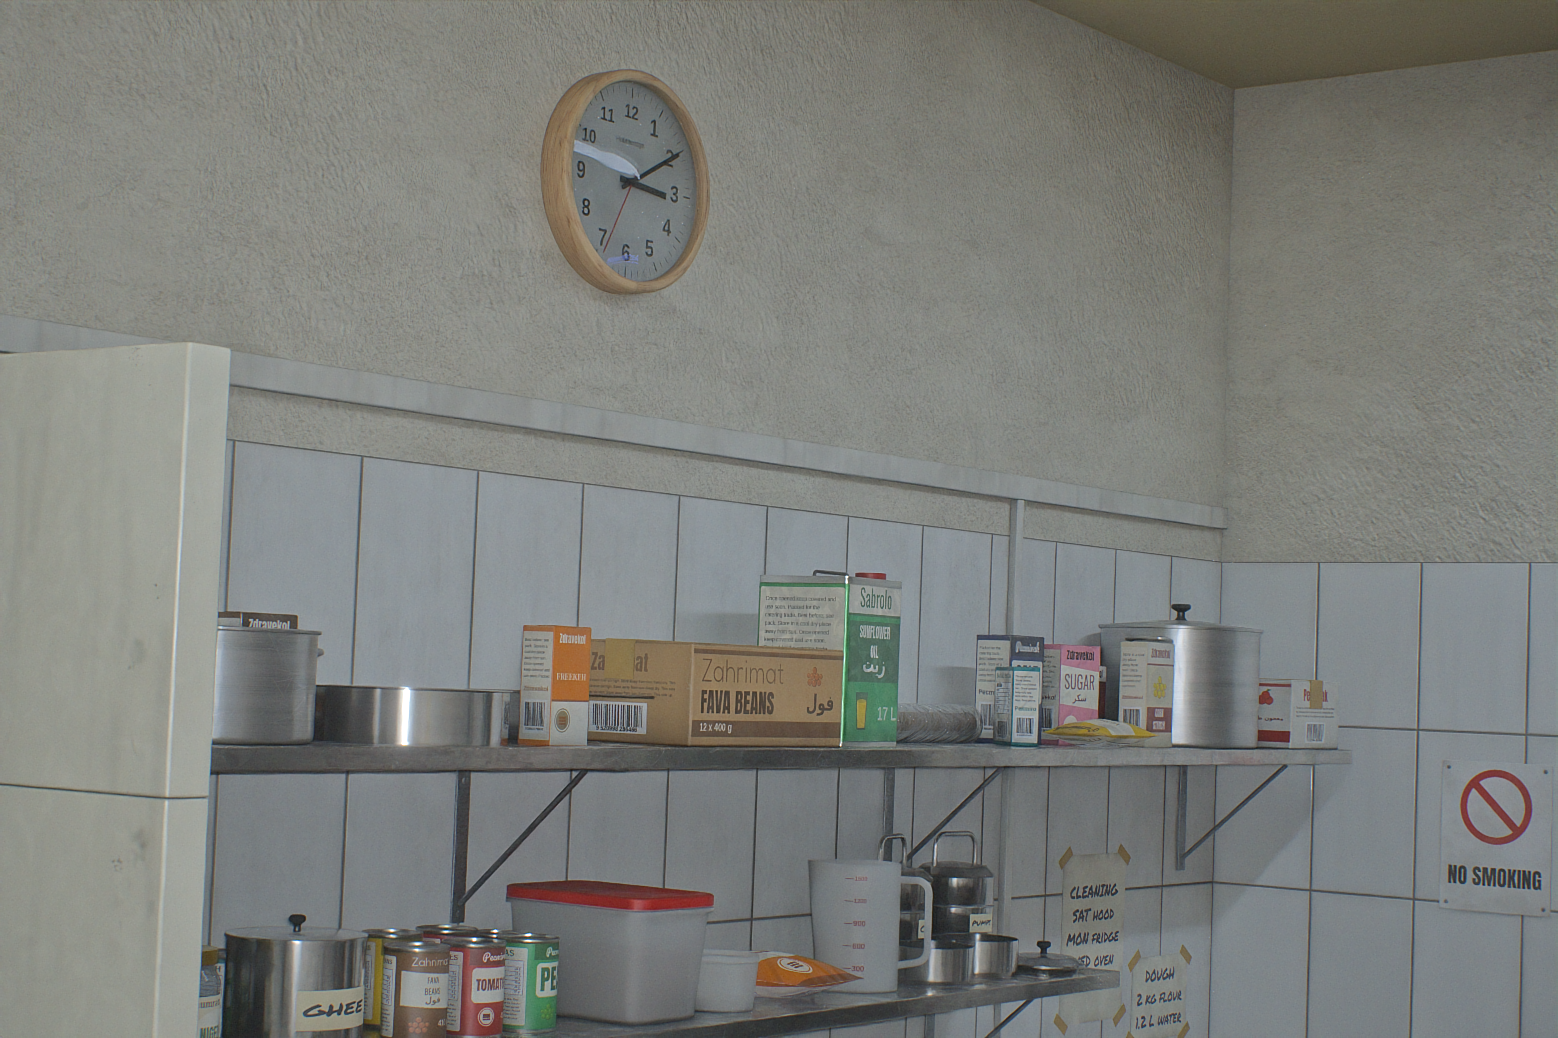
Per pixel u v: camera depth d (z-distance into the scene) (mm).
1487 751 4525
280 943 2725
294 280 3053
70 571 1847
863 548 3958
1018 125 4312
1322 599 4736
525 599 3363
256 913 3003
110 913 1798
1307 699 4519
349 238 3122
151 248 2887
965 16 4187
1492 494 4551
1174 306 4729
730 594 3700
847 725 3533
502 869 3327
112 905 1797
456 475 3264
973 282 4202
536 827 3378
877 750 3469
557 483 3413
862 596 3566
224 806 2966
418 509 3212
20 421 1891
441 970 2923
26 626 1872
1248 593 4828
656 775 3569
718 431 3652
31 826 1854
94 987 1803
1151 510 4623
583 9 3457
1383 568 4667
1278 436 4812
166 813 1773
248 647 2647
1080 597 4463
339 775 3106
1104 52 4535
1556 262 4508
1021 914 4309
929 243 4103
